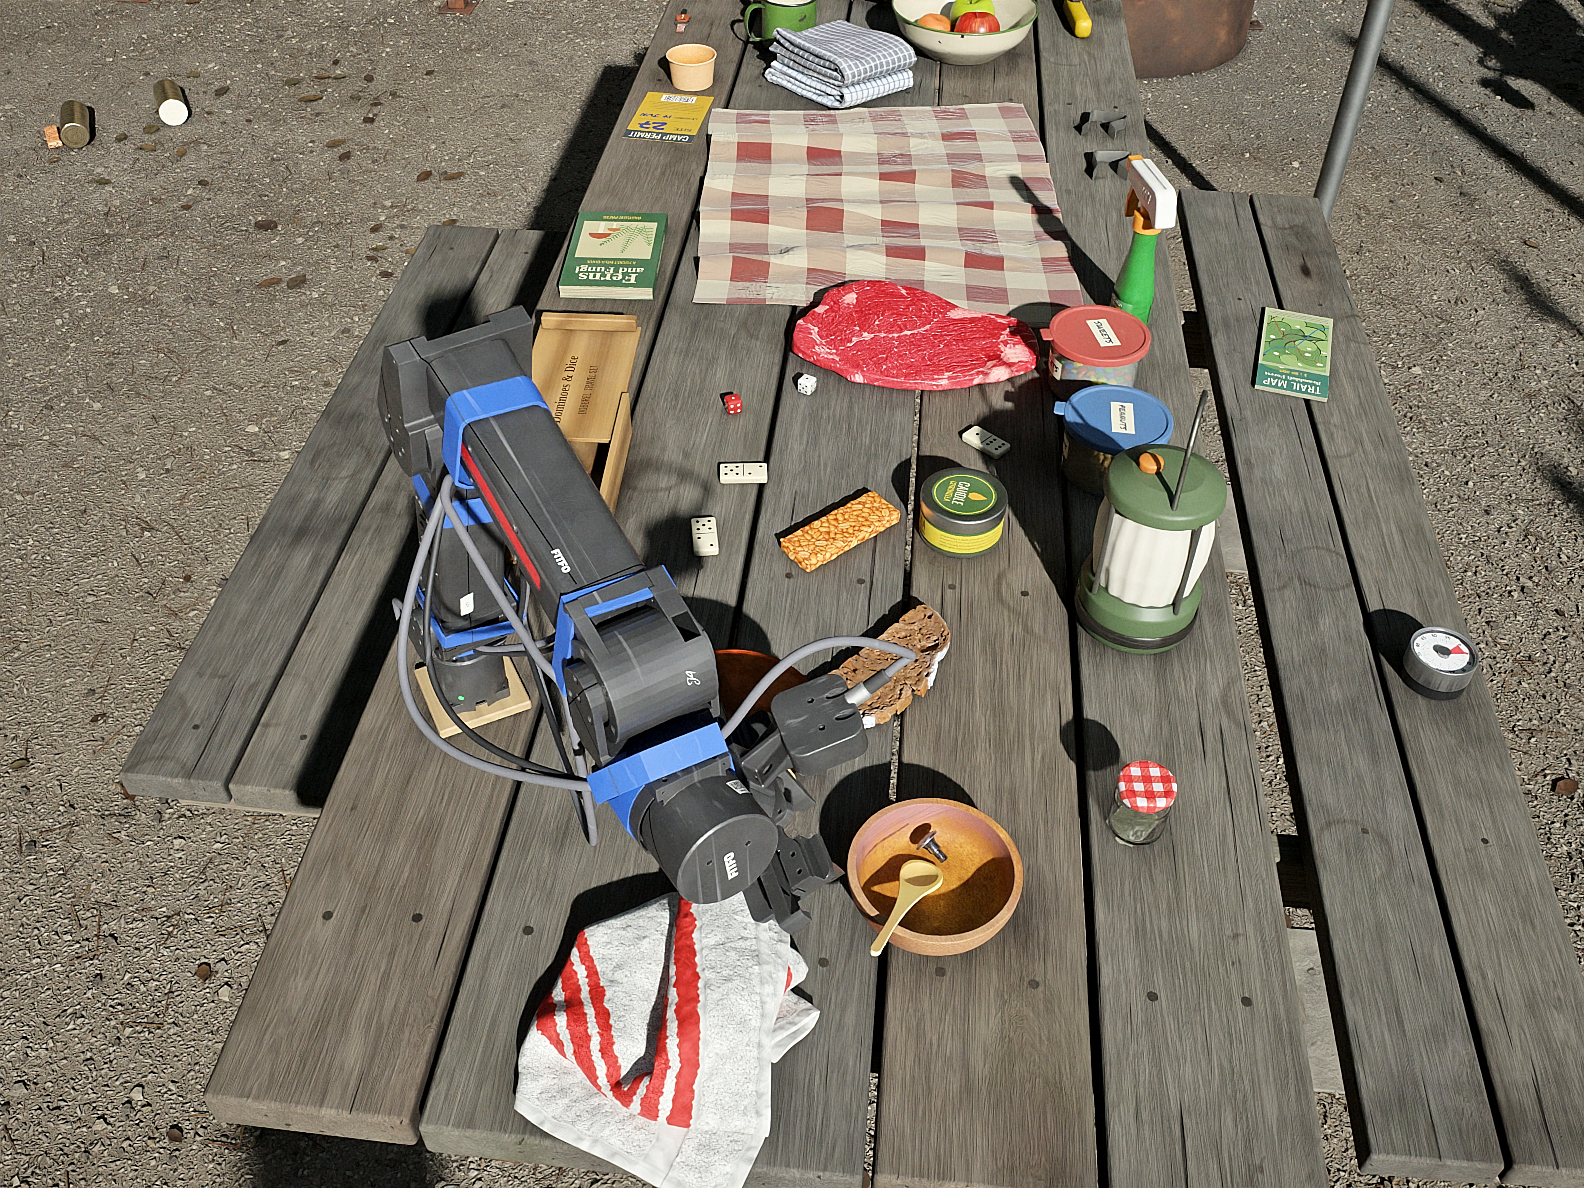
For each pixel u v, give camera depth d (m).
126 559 2.438
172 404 2.765
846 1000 1.006
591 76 3.871
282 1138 1.693
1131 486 1.162
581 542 0.764
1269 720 2.193
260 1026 0.986
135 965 1.862
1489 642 2.320
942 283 1.700
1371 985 1.364
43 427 2.709
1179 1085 0.961
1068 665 1.247
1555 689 2.245
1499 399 2.817
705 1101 0.918
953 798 1.138
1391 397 2.817
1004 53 2.195
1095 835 1.113
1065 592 1.316
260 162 3.500
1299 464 1.952
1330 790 1.538
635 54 3.974
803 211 1.782
